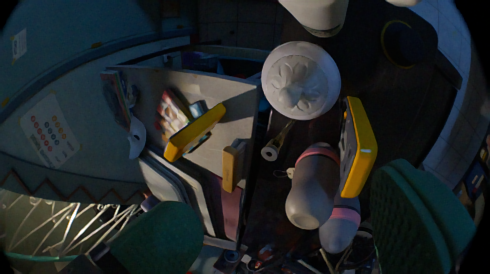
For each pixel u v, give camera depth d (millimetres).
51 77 388
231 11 985
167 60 1069
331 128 241
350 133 134
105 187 925
